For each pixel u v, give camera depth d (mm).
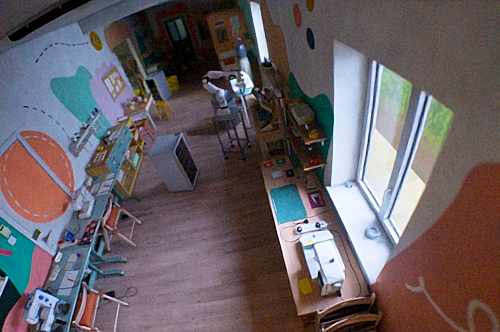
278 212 2329
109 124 4571
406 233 1010
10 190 2109
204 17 8578
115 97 4987
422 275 911
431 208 794
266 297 2440
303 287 1748
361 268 1756
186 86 7610
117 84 5174
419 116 1072
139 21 7310
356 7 929
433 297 836
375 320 1446
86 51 4081
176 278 2811
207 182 3989
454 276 696
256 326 2231
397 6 678
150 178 4410
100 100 4377
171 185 3866
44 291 2037
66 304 1930
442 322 776
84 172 3517
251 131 4815
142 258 3121
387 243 1653
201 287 2668
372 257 1608
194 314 2437
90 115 3829
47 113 2898
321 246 1678
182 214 3582
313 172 2618
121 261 3064
